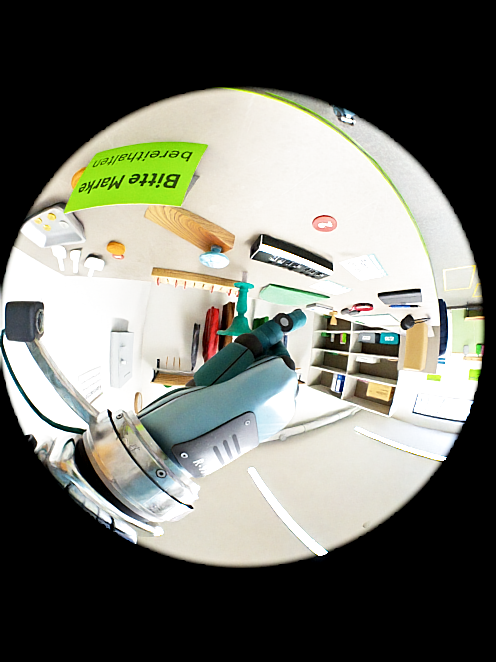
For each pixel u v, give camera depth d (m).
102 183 0.055
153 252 0.288
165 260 0.331
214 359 0.080
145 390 1.939
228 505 0.983
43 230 0.081
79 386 0.510
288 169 0.095
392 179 0.351
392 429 2.048
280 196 0.135
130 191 0.069
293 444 2.344
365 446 1.836
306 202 0.135
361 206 0.110
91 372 0.660
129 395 1.381
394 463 1.020
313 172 0.090
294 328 0.109
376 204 0.096
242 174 0.109
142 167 0.063
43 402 0.202
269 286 0.451
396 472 0.796
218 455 0.056
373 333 1.750
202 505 0.927
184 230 0.197
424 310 0.332
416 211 0.444
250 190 0.132
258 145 0.071
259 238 0.219
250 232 0.216
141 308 1.736
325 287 0.396
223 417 0.060
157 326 2.036
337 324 2.782
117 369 0.959
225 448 0.058
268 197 0.140
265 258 0.243
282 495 1.146
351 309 0.539
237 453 0.064
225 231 0.213
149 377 1.971
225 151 0.080
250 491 1.245
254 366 0.080
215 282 0.428
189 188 0.098
